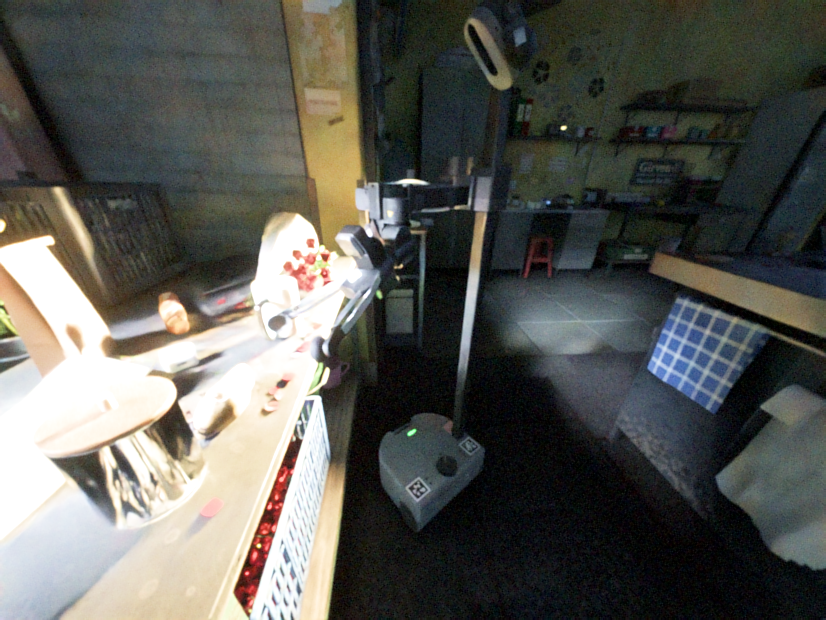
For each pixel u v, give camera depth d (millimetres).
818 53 3064
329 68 967
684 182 3466
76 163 1166
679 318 909
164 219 954
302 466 712
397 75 2851
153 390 283
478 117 2671
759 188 3232
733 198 3473
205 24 1016
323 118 1029
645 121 3218
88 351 494
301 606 664
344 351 1494
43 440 230
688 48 2948
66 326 465
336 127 1044
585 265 3348
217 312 707
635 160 3397
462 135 2729
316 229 1199
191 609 231
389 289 529
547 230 3534
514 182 3396
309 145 1063
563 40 2832
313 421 803
